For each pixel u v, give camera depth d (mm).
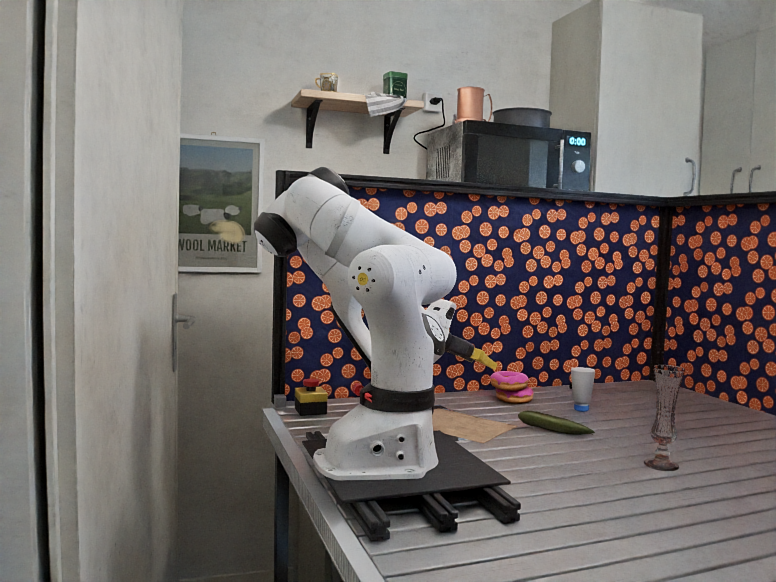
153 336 1524
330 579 1910
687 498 1094
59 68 918
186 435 2197
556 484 1149
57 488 961
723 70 2615
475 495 1071
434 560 861
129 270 1282
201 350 2189
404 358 1082
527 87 2483
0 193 875
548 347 1930
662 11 2259
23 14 864
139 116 1327
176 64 1718
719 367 1836
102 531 1110
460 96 2106
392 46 2306
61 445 960
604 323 1993
